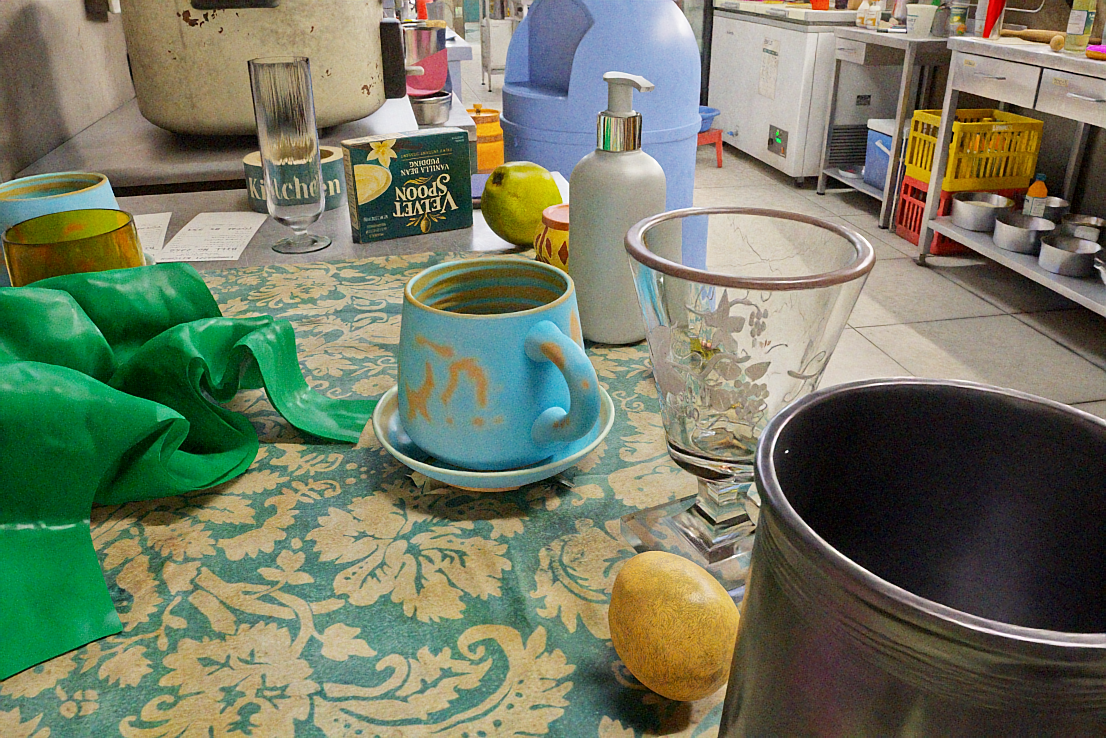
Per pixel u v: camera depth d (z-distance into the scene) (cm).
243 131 101.2
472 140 160.0
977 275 318.7
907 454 19.8
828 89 408.6
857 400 18.8
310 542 37.0
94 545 36.6
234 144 105.0
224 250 73.0
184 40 95.6
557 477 41.0
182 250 72.9
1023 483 18.9
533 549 36.6
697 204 405.5
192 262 70.7
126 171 94.5
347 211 84.3
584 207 51.7
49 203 55.1
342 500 39.8
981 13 342.5
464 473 37.6
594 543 37.0
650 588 27.7
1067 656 11.6
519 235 71.5
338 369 52.3
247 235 76.7
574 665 30.6
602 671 30.4
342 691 29.5
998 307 289.7
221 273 68.0
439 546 36.8
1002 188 332.1
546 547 36.8
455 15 1087.1
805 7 410.2
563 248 61.9
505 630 32.2
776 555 15.3
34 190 60.9
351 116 107.2
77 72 116.3
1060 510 18.5
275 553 36.3
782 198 416.4
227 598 33.7
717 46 499.2
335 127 114.5
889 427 19.4
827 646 14.2
